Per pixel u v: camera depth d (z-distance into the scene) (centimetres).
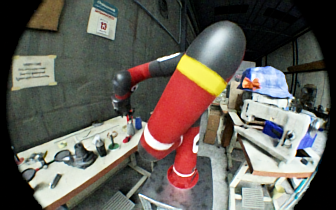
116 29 77.0
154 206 55.9
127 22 85.8
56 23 28.2
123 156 45.2
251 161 37.6
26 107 23.8
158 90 179.3
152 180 46.7
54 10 22.4
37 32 19.8
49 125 39.2
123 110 49.2
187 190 40.5
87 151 35.9
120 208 49.8
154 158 29.4
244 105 60.1
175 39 205.0
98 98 77.8
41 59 28.7
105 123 79.4
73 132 57.2
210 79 13.4
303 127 19.4
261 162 34.8
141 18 102.5
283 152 27.7
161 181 46.4
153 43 139.8
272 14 253.0
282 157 26.3
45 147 30.9
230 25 10.6
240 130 59.1
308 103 226.0
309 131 16.9
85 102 66.3
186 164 42.1
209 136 170.2
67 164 27.6
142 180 85.2
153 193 38.4
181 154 43.5
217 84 13.6
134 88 45.3
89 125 71.3
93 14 50.2
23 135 20.7
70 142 44.0
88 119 70.2
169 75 38.2
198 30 505.5
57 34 32.9
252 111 52.9
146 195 36.8
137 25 100.5
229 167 101.3
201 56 13.2
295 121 23.9
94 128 67.7
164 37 166.5
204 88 14.5
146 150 27.0
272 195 41.1
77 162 29.6
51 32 28.5
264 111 43.9
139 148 30.2
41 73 31.0
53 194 12.7
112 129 70.5
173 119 18.4
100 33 63.4
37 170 15.9
